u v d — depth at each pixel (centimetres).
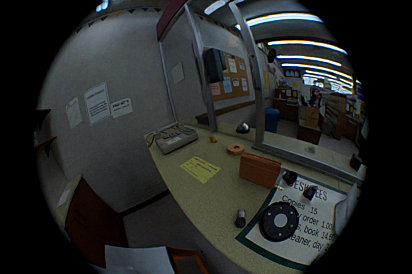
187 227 78.7
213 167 33.0
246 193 21.0
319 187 10.9
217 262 36.9
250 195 20.1
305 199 11.5
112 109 64.5
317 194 9.9
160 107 95.5
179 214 95.4
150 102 87.5
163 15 35.3
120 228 56.4
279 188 18.0
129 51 53.4
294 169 21.3
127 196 87.9
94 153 58.2
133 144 86.3
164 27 45.0
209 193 23.7
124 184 84.7
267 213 13.2
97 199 52.5
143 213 94.4
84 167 49.2
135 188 94.4
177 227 78.9
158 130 56.5
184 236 68.2
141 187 99.5
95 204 44.2
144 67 71.2
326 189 8.4
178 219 88.9
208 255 45.8
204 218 17.3
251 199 18.9
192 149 47.0
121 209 82.0
